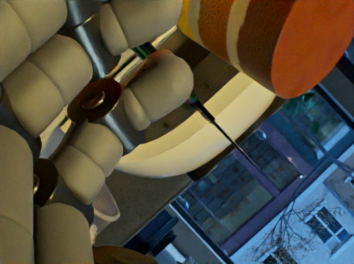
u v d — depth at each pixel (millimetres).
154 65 87
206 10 212
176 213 3765
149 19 78
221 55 231
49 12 59
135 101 86
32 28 58
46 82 71
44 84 71
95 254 84
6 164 61
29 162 66
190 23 229
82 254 71
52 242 69
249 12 194
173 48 374
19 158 64
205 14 213
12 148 63
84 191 81
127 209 997
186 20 230
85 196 81
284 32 188
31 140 73
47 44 72
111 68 83
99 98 86
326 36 220
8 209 56
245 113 352
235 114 341
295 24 190
